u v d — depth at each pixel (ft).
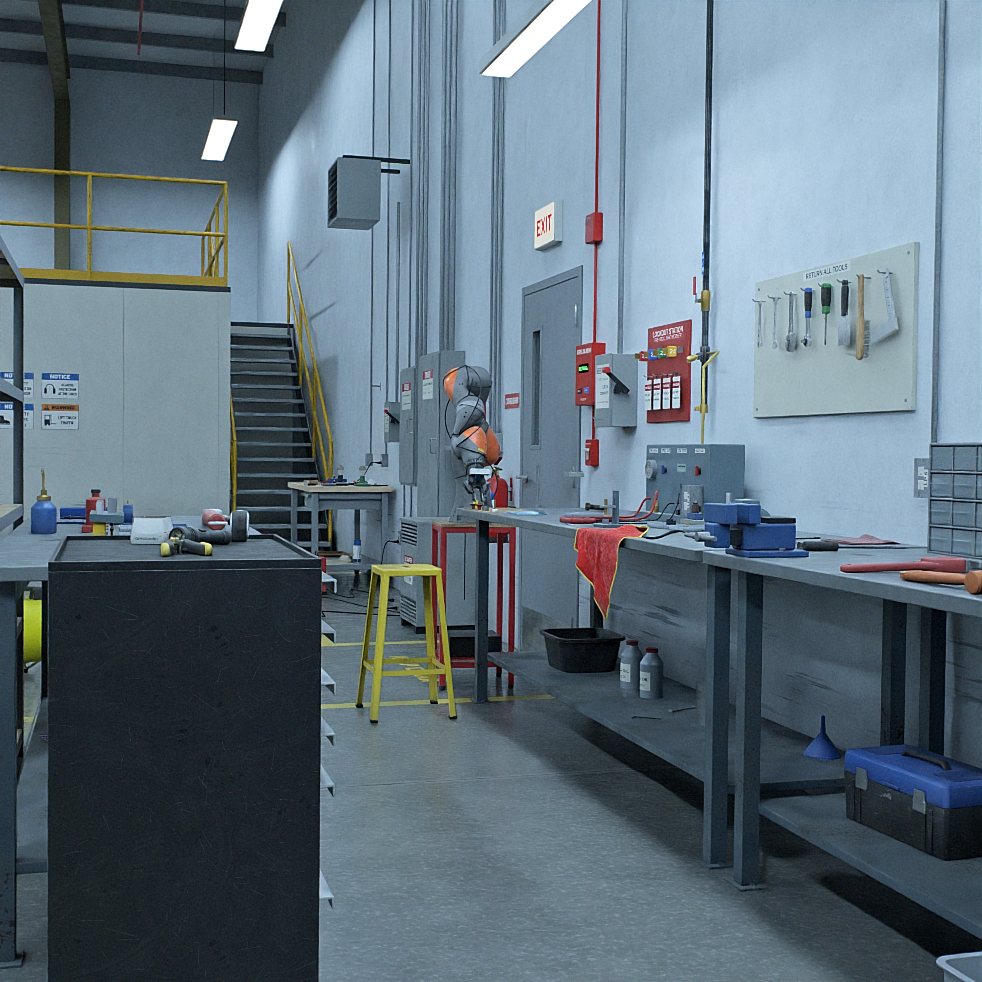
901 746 11.121
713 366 17.017
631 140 19.745
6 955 9.575
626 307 19.918
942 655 11.938
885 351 13.128
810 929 10.467
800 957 9.880
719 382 16.847
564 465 22.543
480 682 19.800
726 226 16.667
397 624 28.626
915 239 12.730
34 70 68.081
